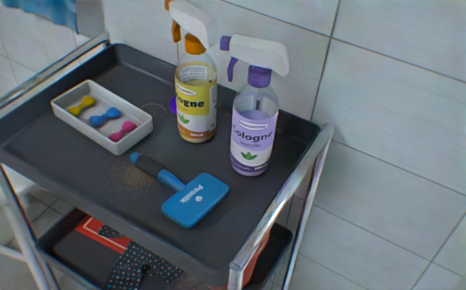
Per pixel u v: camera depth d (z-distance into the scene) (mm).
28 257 1285
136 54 923
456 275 880
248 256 574
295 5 703
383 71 693
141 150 785
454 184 752
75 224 1061
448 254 857
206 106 742
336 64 729
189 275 984
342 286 1109
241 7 758
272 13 733
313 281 1165
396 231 892
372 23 655
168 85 914
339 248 1022
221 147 799
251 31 778
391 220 881
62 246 1021
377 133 770
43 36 1126
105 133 806
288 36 744
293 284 1227
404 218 859
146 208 700
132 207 700
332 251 1043
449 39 613
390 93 710
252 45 597
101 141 774
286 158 787
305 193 967
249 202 717
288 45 755
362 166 834
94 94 878
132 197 714
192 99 725
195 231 675
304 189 960
